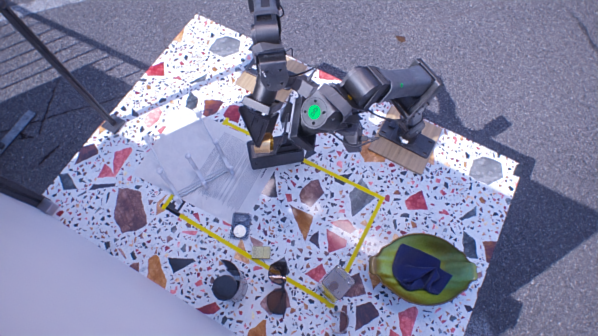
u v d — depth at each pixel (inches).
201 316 39.53
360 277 44.08
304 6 97.65
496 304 70.24
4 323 12.51
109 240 45.40
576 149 82.76
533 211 77.22
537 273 72.46
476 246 45.58
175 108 52.49
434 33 94.73
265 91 33.91
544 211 77.24
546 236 75.25
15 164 80.01
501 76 89.97
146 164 49.21
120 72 89.27
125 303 25.48
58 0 97.84
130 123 51.52
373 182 48.61
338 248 45.34
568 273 72.50
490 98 87.56
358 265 44.60
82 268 28.12
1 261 18.51
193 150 50.04
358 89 27.52
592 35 95.25
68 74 40.38
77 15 95.91
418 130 45.65
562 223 76.30
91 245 42.54
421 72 32.75
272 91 34.11
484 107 86.60
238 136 50.90
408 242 43.51
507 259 73.45
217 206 47.15
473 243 45.72
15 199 41.81
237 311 42.52
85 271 27.73
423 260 44.33
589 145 83.18
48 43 92.42
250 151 45.74
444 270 43.15
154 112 52.22
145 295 32.57
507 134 83.99
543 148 82.76
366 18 96.33
